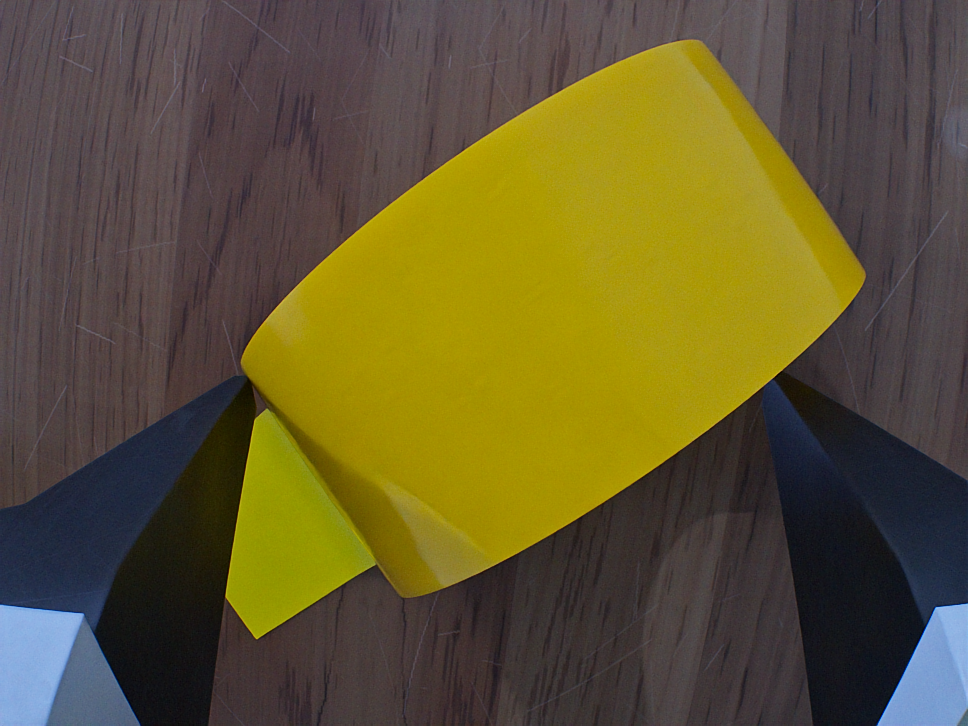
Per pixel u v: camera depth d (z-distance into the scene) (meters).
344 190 0.193
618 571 0.194
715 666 0.193
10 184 0.207
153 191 0.200
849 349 0.181
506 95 0.186
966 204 0.173
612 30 0.180
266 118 0.194
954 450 0.179
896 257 0.177
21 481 0.216
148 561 0.092
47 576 0.082
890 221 0.176
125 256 0.203
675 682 0.195
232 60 0.194
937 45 0.169
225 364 0.202
